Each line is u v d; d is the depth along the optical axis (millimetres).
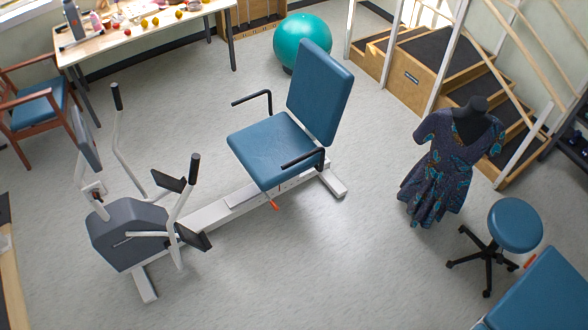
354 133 2886
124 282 2034
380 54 3104
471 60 2857
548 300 1400
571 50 2391
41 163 2599
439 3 3345
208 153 2716
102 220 1693
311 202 2465
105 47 2380
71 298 1930
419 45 2952
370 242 2278
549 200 2495
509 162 2330
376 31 3913
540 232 1740
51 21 2625
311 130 2115
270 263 2172
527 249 1690
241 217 2374
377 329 1916
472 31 3168
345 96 1826
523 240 1708
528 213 1813
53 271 2030
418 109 3001
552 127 2739
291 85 2150
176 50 3595
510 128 2670
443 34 3105
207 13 2699
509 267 2105
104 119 2932
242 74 3337
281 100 3113
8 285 1892
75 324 1828
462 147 1829
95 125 2884
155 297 1939
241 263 2164
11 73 2664
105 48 2377
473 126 1787
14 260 2010
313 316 1964
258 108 3043
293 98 2173
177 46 3613
